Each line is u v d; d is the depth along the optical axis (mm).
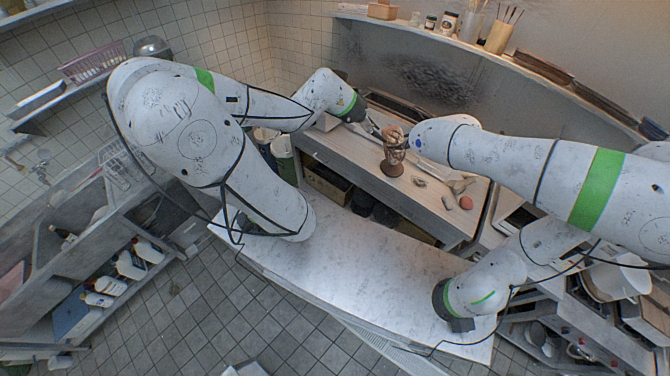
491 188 988
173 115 141
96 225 705
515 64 546
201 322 1130
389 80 1150
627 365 385
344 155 1044
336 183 1608
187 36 1033
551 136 701
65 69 493
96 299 850
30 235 630
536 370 898
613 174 140
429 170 963
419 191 918
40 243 606
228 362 995
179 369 913
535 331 940
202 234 1524
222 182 218
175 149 158
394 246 710
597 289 524
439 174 939
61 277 654
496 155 293
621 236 134
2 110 419
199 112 161
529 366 925
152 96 137
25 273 572
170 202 1403
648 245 108
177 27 949
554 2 421
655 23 243
